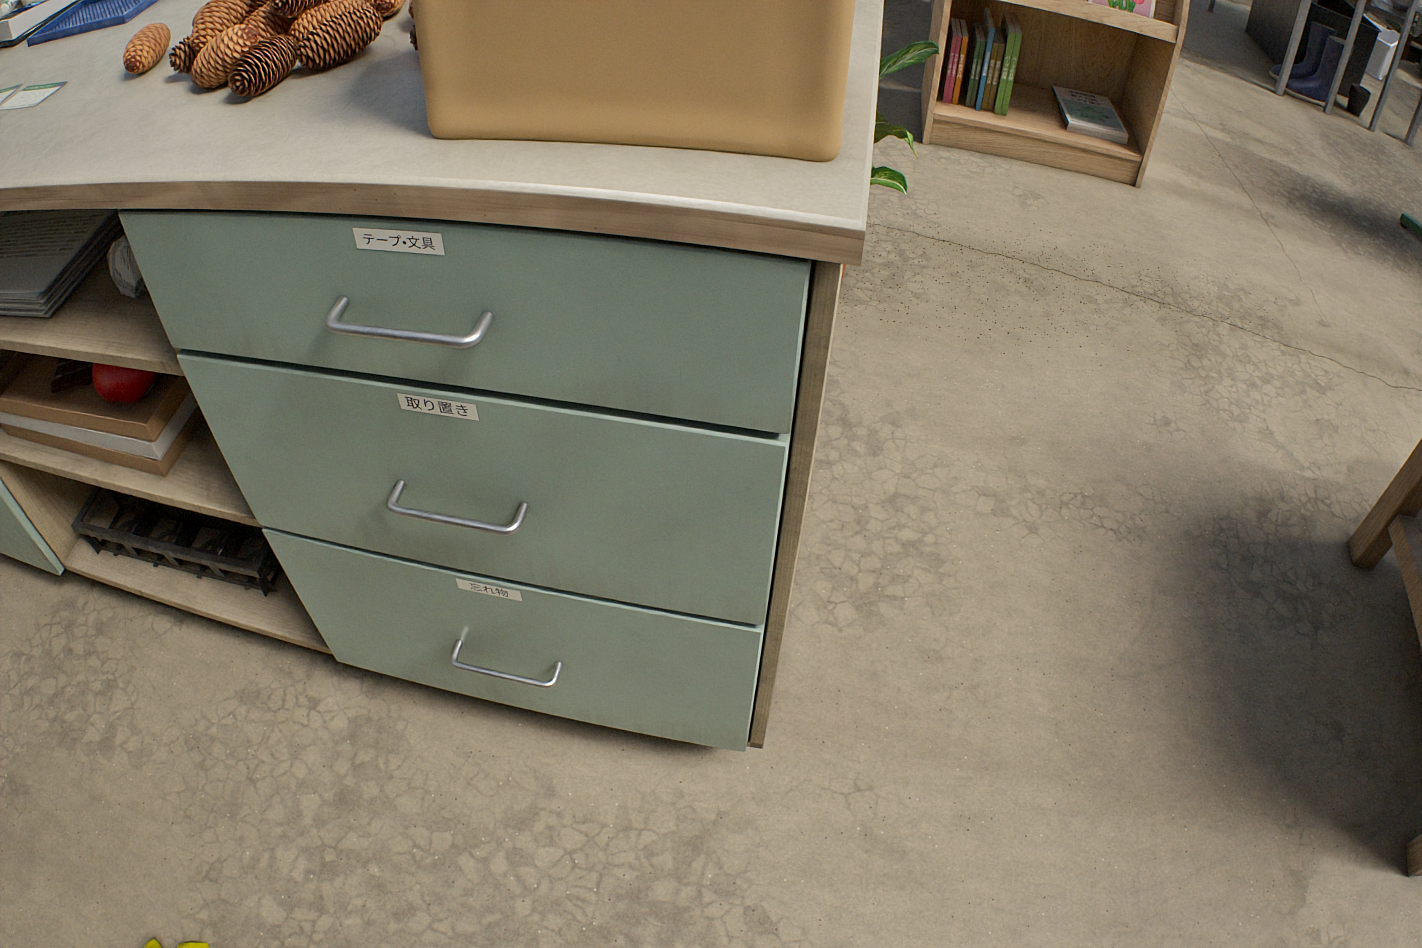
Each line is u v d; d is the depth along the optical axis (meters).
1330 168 2.519
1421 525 1.235
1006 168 2.245
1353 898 0.961
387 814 1.098
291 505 0.867
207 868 1.014
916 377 1.676
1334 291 1.980
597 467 0.723
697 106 0.541
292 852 1.047
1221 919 0.976
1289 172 2.439
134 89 0.702
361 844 1.065
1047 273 1.924
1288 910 0.968
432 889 1.032
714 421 0.659
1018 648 1.287
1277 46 3.168
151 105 0.668
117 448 0.972
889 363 1.700
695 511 0.740
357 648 1.088
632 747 1.182
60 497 1.202
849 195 0.532
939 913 1.022
